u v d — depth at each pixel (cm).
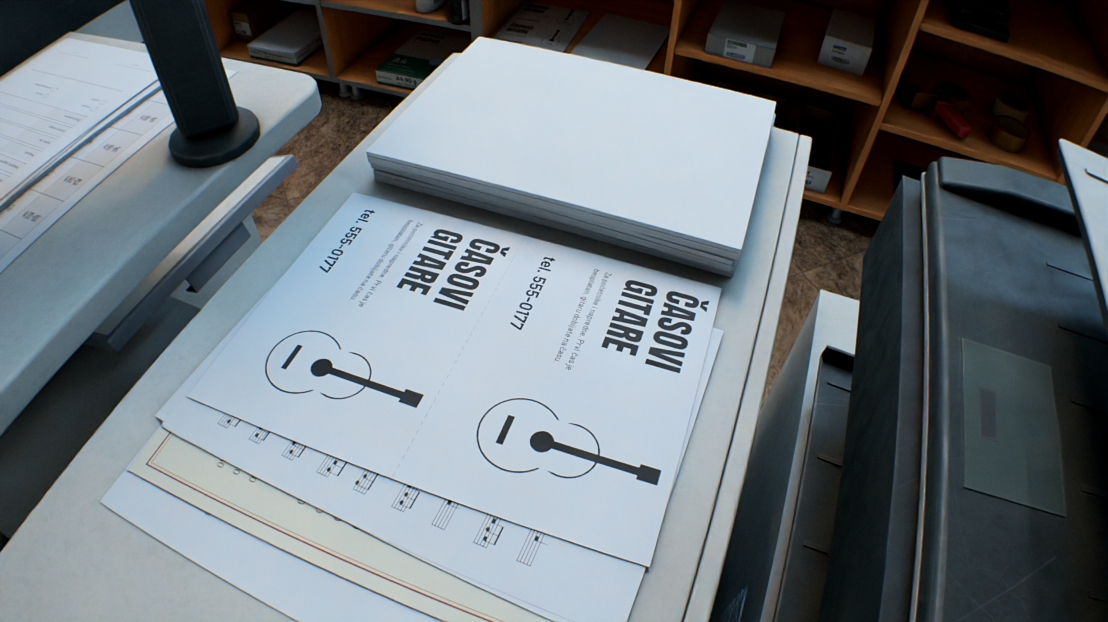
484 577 32.5
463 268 46.6
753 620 48.2
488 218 50.7
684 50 161.1
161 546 32.6
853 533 32.6
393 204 50.9
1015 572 23.5
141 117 55.7
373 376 40.3
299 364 40.6
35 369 38.4
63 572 30.9
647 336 43.2
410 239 48.4
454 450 37.2
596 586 32.4
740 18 163.1
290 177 188.1
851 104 205.0
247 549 32.9
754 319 45.0
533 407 39.3
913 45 183.4
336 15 198.6
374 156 50.8
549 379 40.7
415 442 37.4
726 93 58.4
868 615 26.4
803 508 47.8
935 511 25.8
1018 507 25.5
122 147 52.6
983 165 40.4
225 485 35.1
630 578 32.8
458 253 47.6
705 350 42.6
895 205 45.3
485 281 45.9
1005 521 25.1
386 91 205.4
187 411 38.0
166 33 43.8
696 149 52.3
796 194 54.3
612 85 58.3
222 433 37.2
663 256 48.4
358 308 43.8
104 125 54.2
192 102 48.4
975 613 22.5
